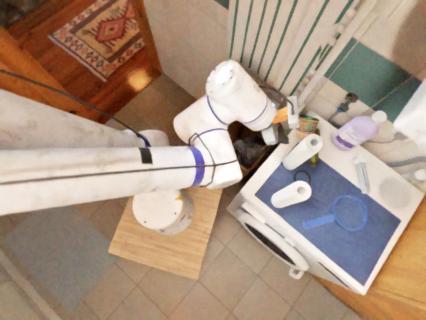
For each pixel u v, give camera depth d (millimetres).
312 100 1096
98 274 1613
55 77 2059
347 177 986
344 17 700
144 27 1667
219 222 1742
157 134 818
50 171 349
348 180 981
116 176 408
